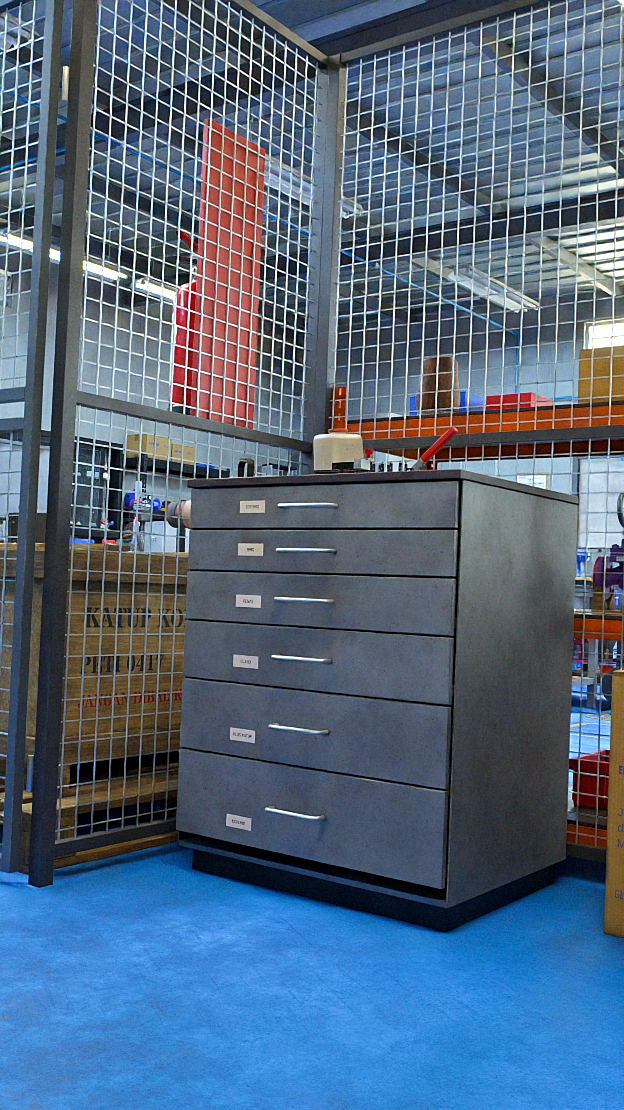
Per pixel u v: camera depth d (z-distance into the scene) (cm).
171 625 316.1
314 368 325.9
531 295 1045.2
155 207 826.0
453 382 315.9
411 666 227.2
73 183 250.5
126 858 274.5
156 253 962.0
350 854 233.7
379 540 233.6
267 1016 176.4
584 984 197.2
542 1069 160.6
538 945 218.6
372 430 318.6
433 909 226.7
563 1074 159.1
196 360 287.5
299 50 320.1
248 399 304.3
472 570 227.6
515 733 244.6
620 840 226.8
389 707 229.8
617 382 283.0
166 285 929.1
